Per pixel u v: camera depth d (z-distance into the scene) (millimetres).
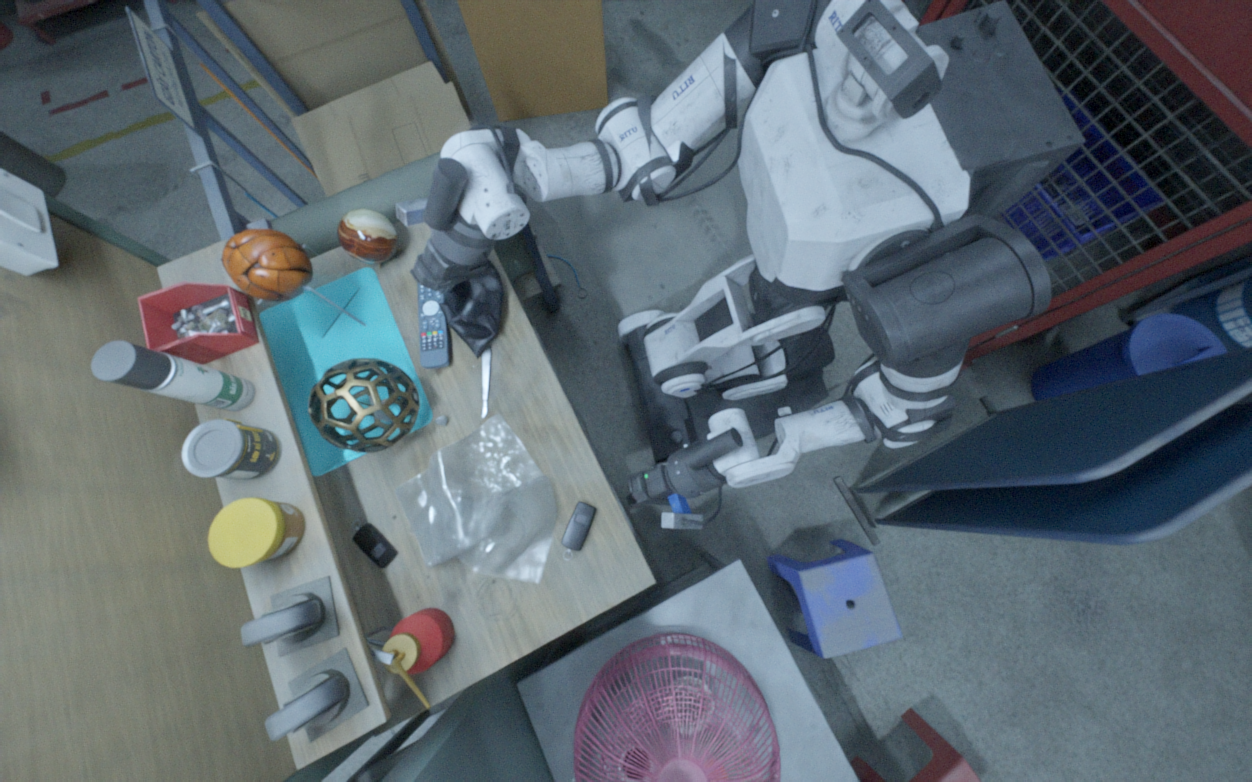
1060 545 1579
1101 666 1486
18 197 529
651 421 1489
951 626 1515
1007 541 1582
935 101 487
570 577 757
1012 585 1547
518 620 740
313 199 1917
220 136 1123
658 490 795
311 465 798
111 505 502
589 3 1607
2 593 388
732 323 975
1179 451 968
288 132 2001
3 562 398
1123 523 819
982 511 1189
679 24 2159
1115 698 1463
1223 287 1749
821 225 494
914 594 1539
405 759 772
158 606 499
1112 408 1057
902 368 538
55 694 390
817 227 498
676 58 2108
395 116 1510
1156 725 1445
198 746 473
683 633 1090
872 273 496
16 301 507
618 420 1685
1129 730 1441
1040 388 1672
